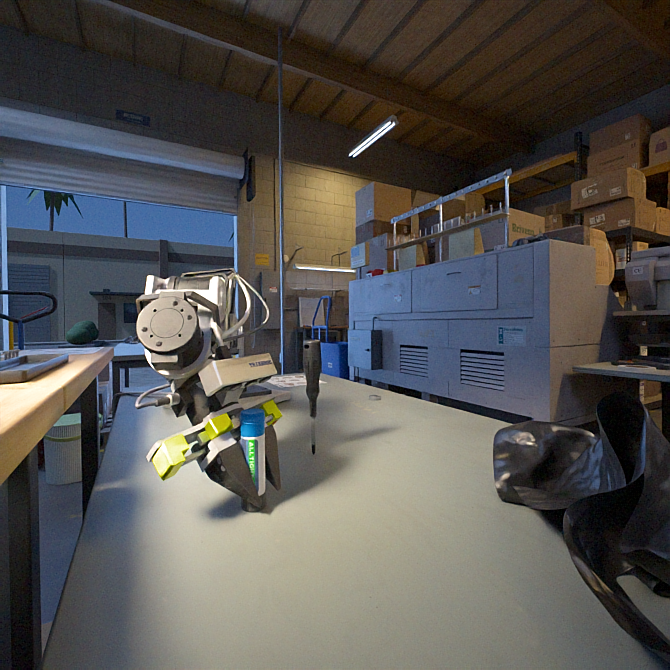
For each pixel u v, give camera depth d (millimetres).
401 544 307
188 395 378
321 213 6570
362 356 2973
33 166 4534
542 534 320
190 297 378
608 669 196
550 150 6990
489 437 587
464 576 268
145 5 3892
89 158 4793
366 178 7017
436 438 585
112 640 217
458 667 198
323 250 6595
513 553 294
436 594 251
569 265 1786
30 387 377
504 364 1934
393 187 4342
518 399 1865
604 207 3964
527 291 1803
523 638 215
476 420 688
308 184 6439
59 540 1701
